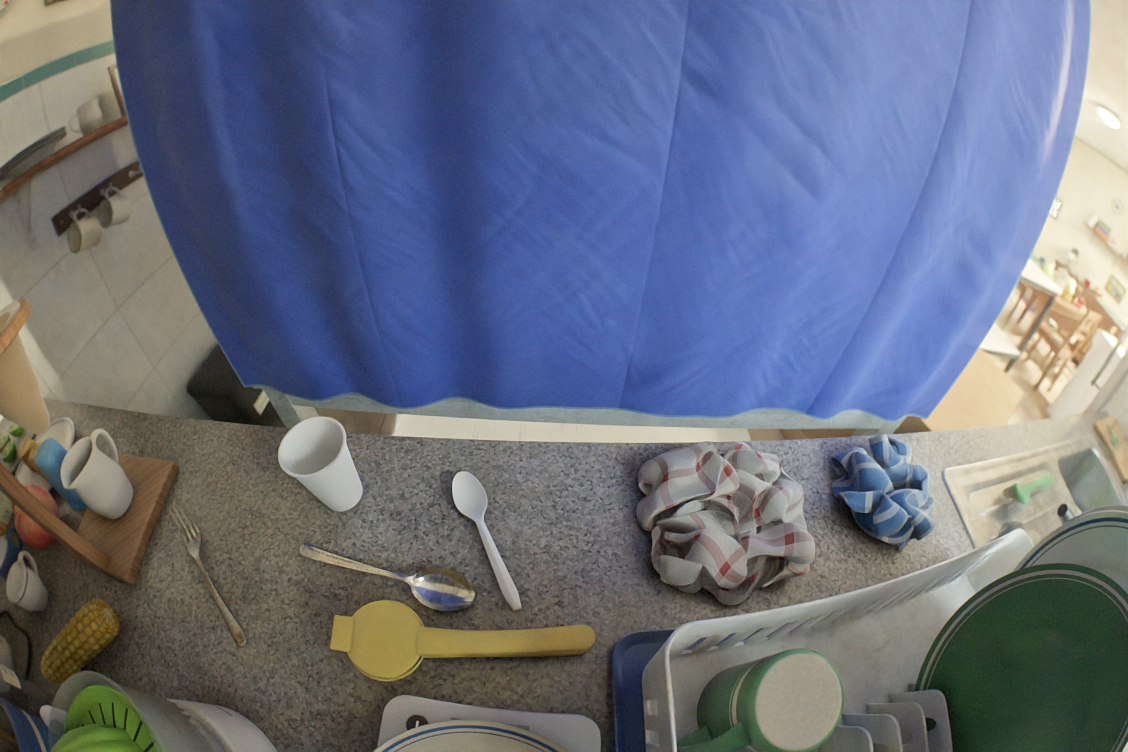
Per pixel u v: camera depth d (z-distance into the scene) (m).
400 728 0.229
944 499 0.384
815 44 0.229
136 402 0.894
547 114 0.300
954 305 0.390
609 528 0.385
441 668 0.283
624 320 0.458
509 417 0.624
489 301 0.437
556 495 0.410
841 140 0.286
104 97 0.531
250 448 0.426
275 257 0.393
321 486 0.335
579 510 0.399
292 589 0.315
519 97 0.288
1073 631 0.077
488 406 0.607
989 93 0.197
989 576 0.256
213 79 0.241
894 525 0.325
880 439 0.400
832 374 0.501
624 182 0.346
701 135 0.308
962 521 0.355
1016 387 1.084
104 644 0.198
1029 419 1.641
